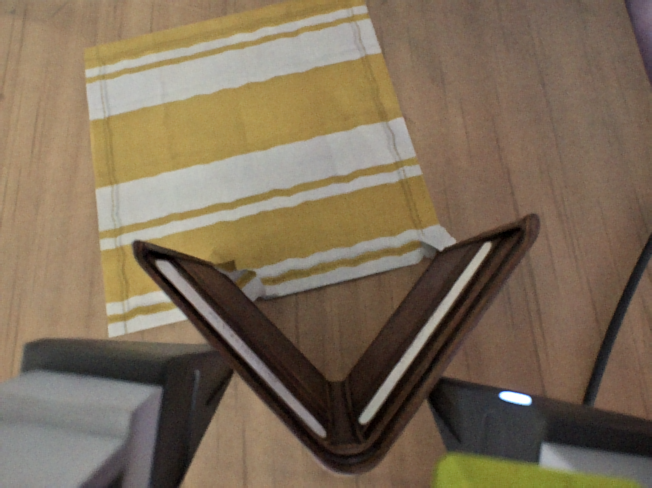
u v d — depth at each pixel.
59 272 0.161
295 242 0.158
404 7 0.185
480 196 0.160
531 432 0.052
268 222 0.161
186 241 0.161
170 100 0.177
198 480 0.139
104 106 0.179
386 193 0.162
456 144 0.167
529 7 0.182
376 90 0.173
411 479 0.136
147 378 0.052
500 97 0.171
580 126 0.166
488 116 0.169
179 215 0.163
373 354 0.131
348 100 0.173
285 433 0.142
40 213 0.168
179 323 0.153
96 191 0.168
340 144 0.168
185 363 0.060
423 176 0.164
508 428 0.057
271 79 0.177
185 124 0.173
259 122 0.172
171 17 0.190
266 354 0.103
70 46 0.189
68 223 0.166
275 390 0.087
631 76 0.171
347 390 0.127
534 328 0.147
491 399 0.064
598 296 0.148
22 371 0.053
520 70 0.174
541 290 0.150
